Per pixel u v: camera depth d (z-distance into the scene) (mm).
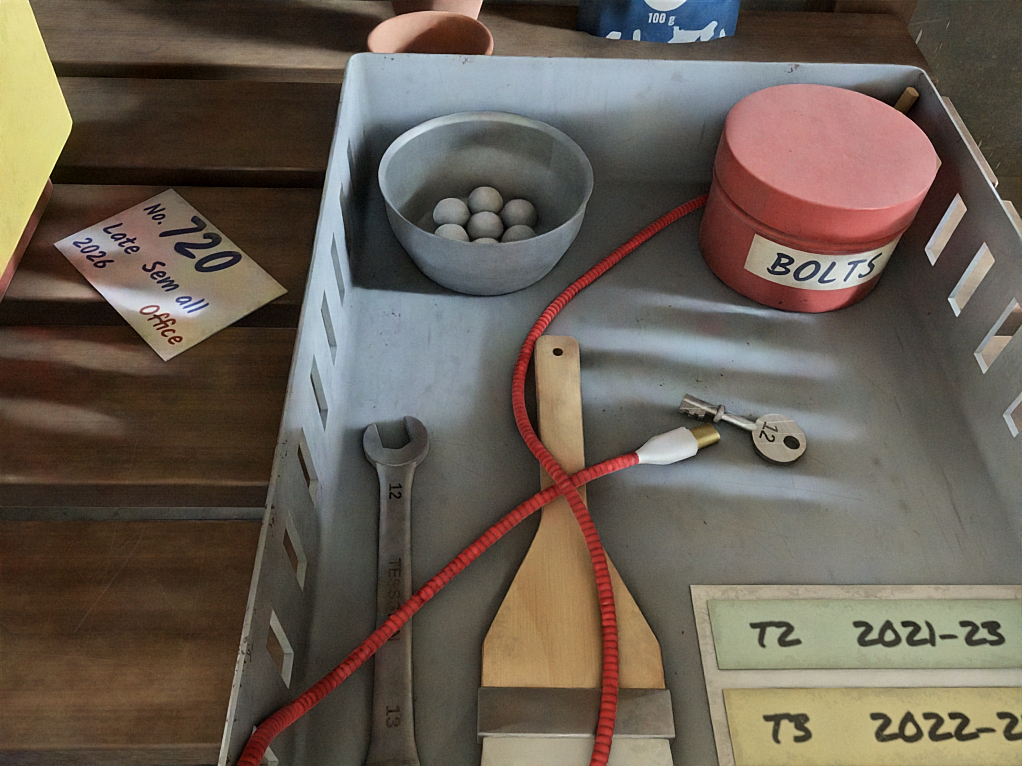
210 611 312
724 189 394
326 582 317
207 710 290
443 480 346
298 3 587
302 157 481
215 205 453
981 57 758
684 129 451
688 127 450
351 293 404
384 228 440
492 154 445
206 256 427
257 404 372
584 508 318
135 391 374
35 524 332
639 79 429
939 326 403
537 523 336
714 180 405
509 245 373
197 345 392
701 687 297
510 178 449
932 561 331
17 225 320
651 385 381
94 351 387
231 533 333
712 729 289
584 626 300
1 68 308
